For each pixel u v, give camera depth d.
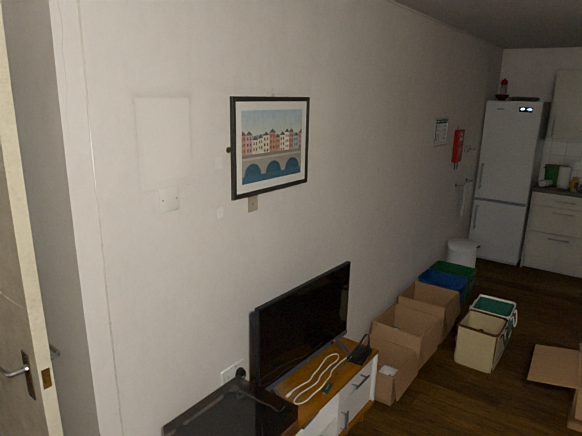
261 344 1.882
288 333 2.029
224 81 1.678
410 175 3.380
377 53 2.614
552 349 2.830
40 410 1.274
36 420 1.315
